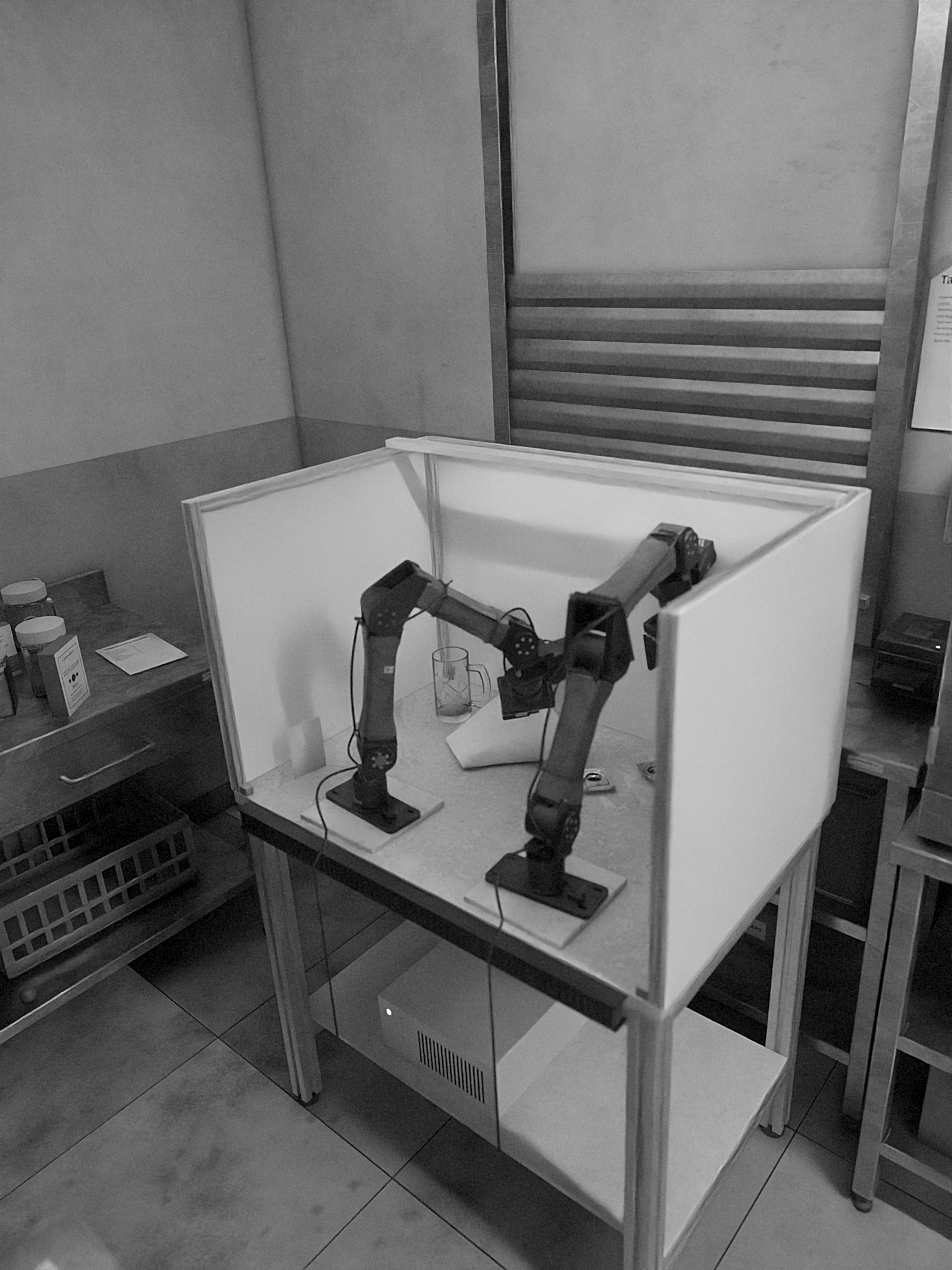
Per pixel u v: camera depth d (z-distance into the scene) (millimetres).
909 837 1496
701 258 2016
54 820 2711
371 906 2697
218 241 2716
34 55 2241
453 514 2029
